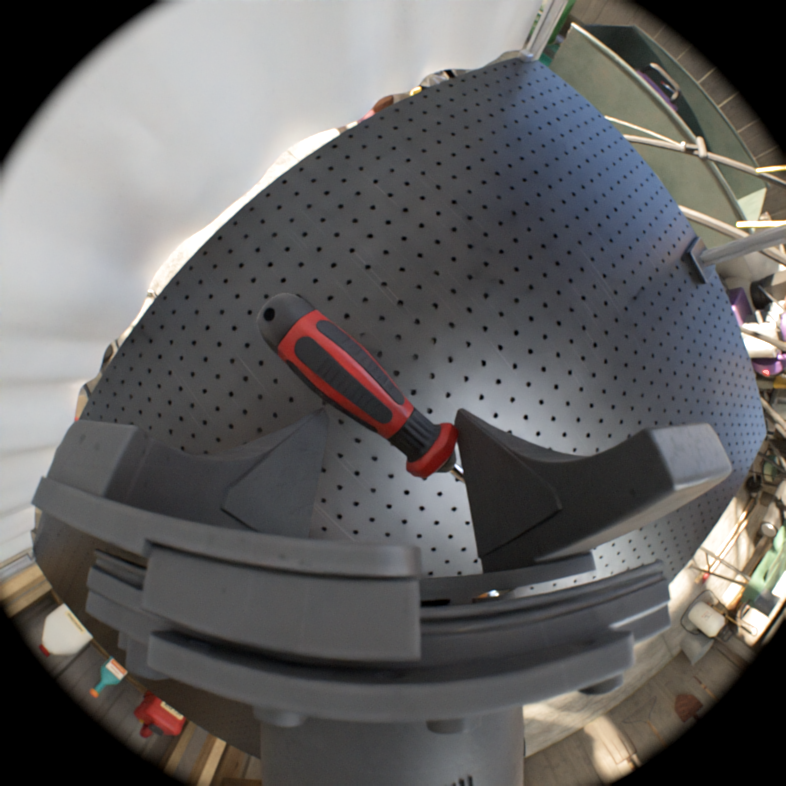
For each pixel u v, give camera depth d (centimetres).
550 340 30.3
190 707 32.5
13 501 20.8
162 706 41.4
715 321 30.9
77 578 30.4
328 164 28.7
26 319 14.1
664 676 119.9
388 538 30.9
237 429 29.9
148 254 25.4
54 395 24.3
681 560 33.0
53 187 10.1
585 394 30.7
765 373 66.3
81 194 13.0
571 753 109.4
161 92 11.0
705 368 31.3
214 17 8.3
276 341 12.4
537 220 29.6
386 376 13.6
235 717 32.7
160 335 29.1
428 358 30.1
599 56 50.1
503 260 29.8
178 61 9.6
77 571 30.3
